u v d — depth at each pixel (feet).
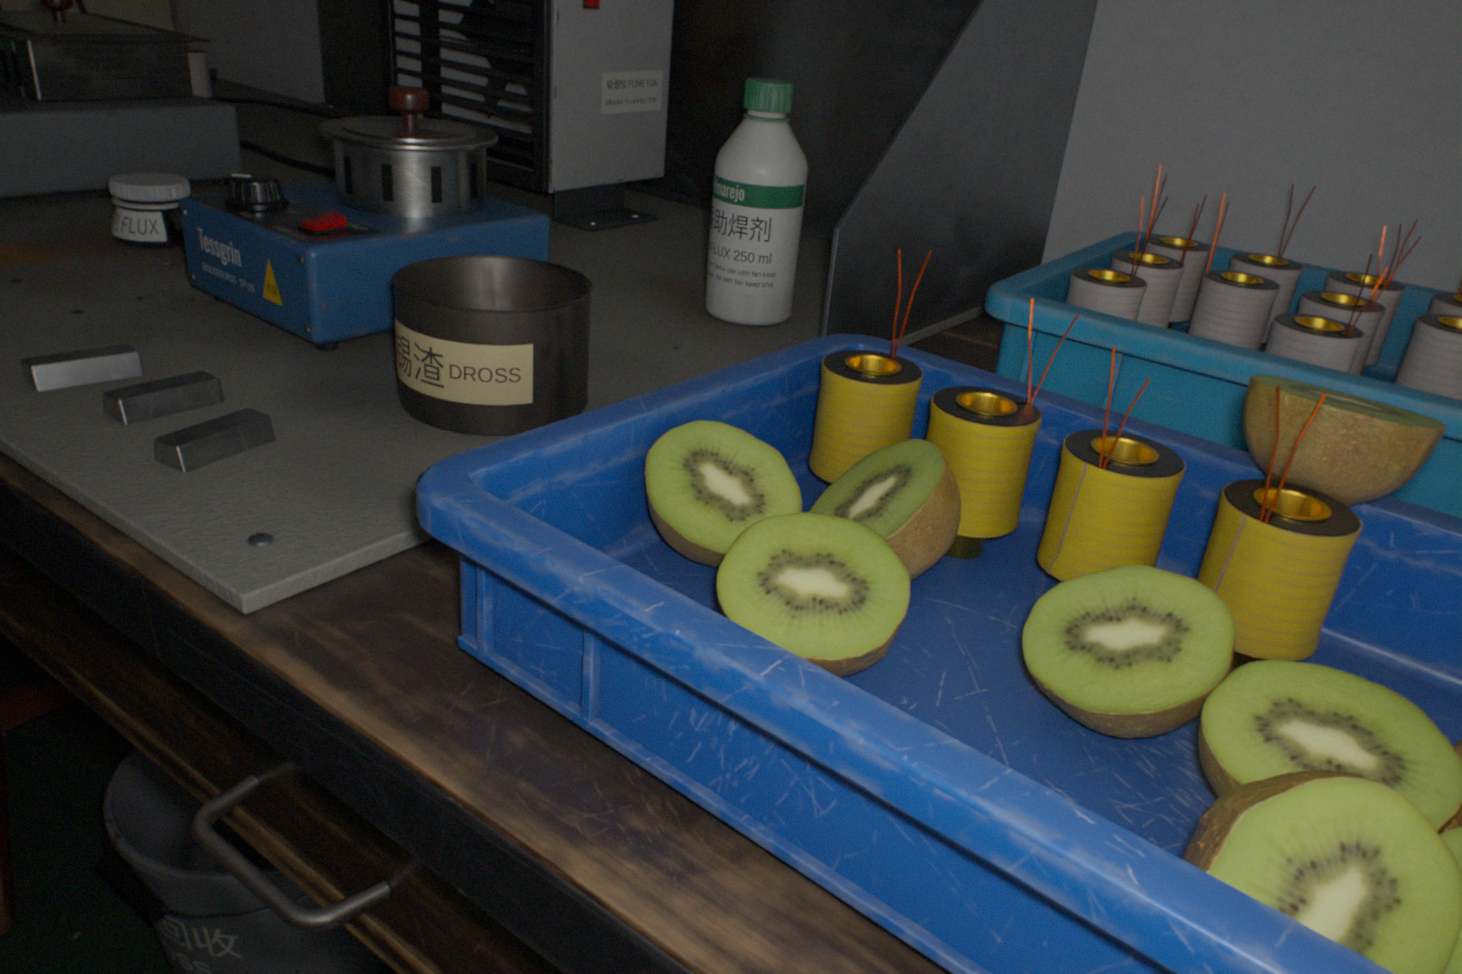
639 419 1.316
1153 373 1.874
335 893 1.545
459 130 2.146
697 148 3.312
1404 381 1.956
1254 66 2.527
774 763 0.934
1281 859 0.796
